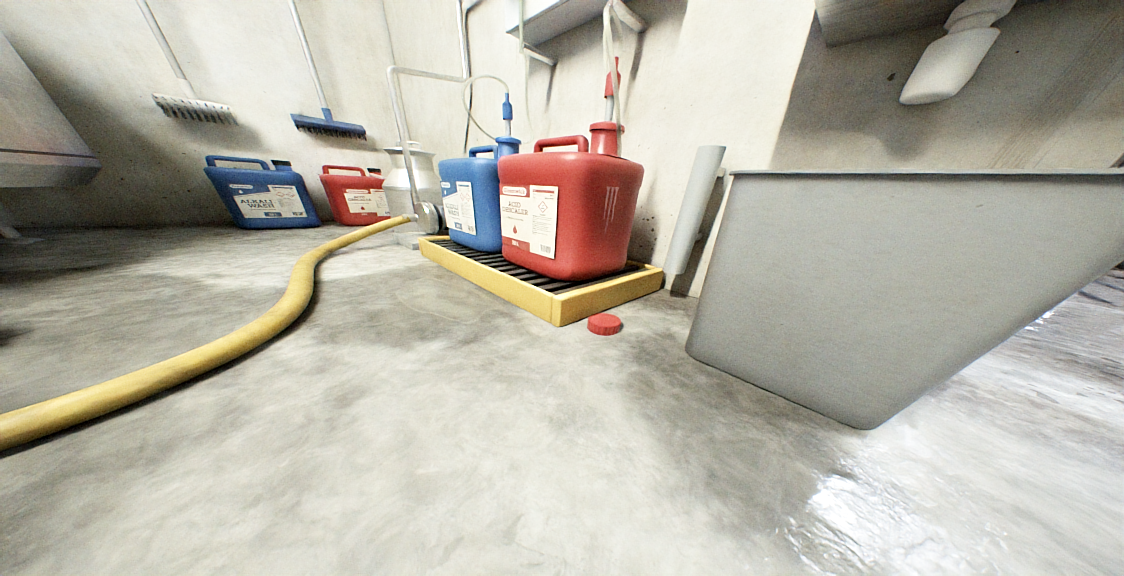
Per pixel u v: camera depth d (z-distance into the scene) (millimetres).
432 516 217
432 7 1105
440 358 412
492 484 243
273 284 646
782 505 240
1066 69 318
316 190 1505
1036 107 337
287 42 1232
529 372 394
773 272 322
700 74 562
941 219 224
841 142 458
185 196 1229
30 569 176
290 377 355
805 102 472
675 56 582
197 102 1094
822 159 480
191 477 233
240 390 329
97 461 241
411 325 501
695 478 259
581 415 324
